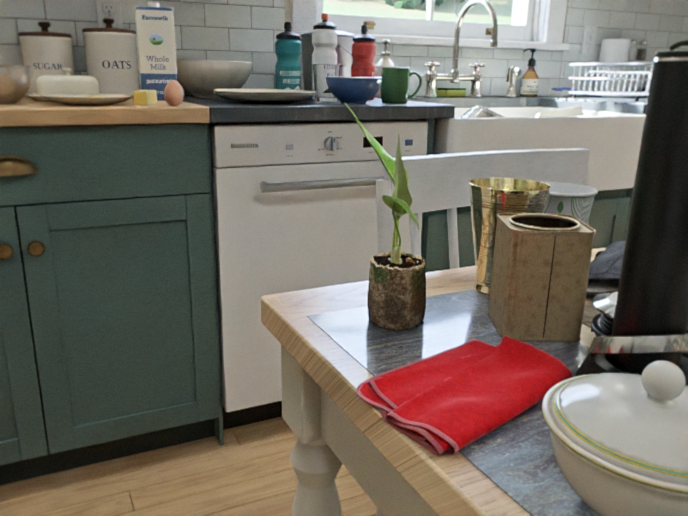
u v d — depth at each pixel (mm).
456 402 442
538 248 553
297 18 2064
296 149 1549
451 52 2362
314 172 1590
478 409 433
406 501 514
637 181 438
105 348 1488
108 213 1400
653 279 436
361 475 590
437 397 455
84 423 1515
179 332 1558
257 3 2006
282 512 1458
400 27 2305
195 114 1399
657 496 287
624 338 450
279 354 1690
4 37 1736
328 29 1797
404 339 578
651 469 287
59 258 1388
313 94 1582
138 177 1407
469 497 364
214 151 1473
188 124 1423
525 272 559
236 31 2001
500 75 2486
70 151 1332
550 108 2338
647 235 433
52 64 1670
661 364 320
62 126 1313
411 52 2289
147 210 1436
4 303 1357
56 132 1311
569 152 972
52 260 1376
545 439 422
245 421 1809
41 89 1534
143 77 1617
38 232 1348
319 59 1814
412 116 1640
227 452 1685
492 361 511
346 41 1937
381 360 535
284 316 631
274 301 672
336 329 598
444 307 659
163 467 1617
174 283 1518
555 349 562
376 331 595
